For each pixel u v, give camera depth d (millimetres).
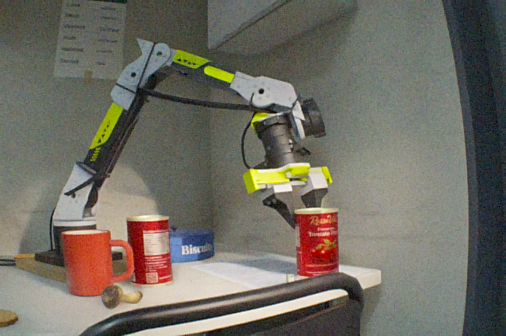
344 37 750
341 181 771
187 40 1220
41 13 956
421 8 586
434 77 579
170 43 1187
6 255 846
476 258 515
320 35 810
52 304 464
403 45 628
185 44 1215
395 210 657
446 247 565
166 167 1160
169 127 1172
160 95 692
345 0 691
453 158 556
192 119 1216
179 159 1185
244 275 674
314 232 605
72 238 517
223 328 1199
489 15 583
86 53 1034
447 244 563
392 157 662
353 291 464
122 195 1080
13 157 910
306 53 851
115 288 462
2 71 894
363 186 722
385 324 664
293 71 893
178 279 655
